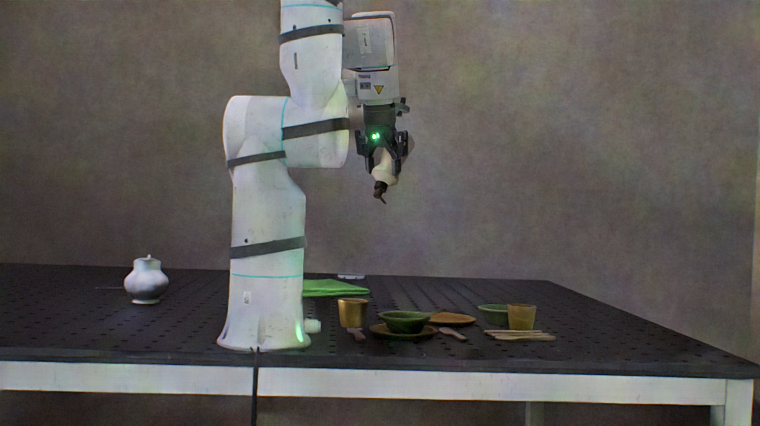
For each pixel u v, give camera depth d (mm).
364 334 1419
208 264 2818
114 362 1201
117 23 2772
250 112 1247
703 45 2956
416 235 2880
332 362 1222
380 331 1378
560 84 2913
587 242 2935
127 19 2774
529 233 2915
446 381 1245
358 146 1786
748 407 1279
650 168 2949
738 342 2994
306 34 1225
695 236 2970
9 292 1786
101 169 2779
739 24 2966
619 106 2934
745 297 2993
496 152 2898
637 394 1267
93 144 2774
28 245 2763
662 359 1293
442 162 2882
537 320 1680
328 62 1243
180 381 1218
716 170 2971
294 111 1244
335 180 2850
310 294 1894
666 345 1427
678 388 1271
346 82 1717
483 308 1592
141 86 2784
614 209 2941
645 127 2944
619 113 2934
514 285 2363
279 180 1257
